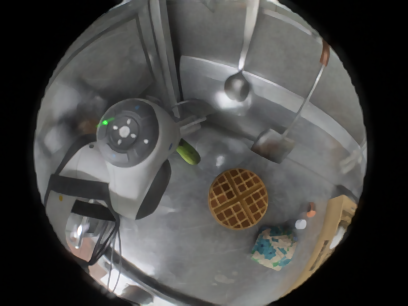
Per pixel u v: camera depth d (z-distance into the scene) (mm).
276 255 279
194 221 388
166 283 291
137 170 123
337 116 240
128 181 132
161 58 323
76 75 147
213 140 510
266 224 373
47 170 141
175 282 295
